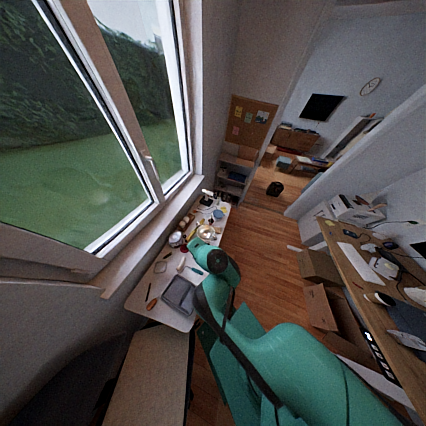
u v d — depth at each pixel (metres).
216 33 0.859
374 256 1.292
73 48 0.398
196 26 0.713
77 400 0.576
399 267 1.223
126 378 0.777
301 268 1.801
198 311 0.327
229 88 1.397
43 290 0.405
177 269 0.860
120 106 0.478
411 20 3.438
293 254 1.979
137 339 0.856
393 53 3.657
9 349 0.412
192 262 0.935
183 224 1.035
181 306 0.761
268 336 0.279
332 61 3.810
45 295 0.414
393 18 3.438
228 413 1.055
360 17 3.443
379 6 3.048
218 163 1.843
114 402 0.741
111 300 0.671
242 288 1.538
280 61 1.241
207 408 1.049
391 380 0.808
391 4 3.010
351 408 0.213
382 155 1.528
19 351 0.433
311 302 1.498
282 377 0.240
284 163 3.650
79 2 0.378
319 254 1.760
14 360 0.435
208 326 1.271
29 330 0.426
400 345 0.888
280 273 1.742
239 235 2.048
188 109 0.908
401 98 4.038
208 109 1.021
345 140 4.747
